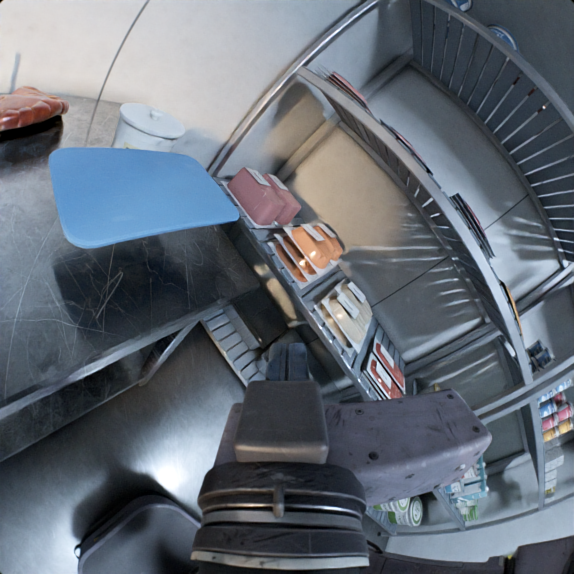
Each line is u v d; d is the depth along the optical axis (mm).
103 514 342
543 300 593
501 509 551
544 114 233
